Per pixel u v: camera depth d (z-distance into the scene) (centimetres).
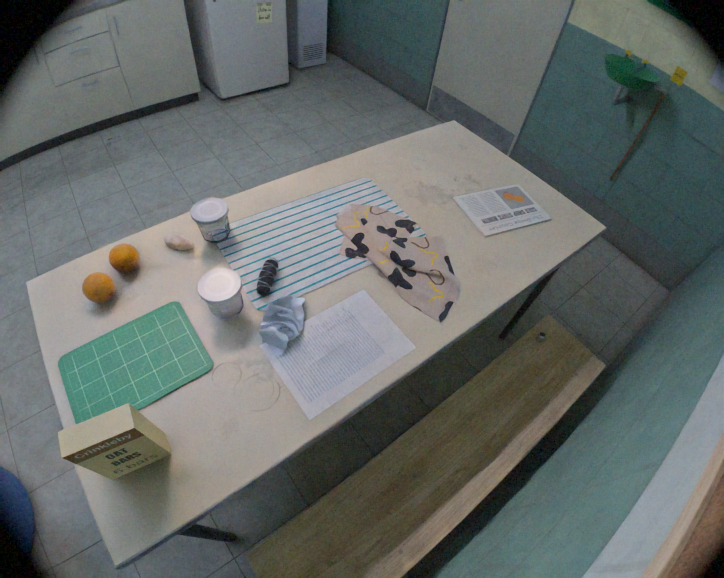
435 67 275.6
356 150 260.8
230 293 79.6
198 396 75.2
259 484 132.3
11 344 150.5
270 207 110.0
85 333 80.2
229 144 251.5
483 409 111.1
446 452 102.6
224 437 71.1
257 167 238.8
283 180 118.0
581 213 124.7
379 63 319.4
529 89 226.4
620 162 200.2
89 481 62.9
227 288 80.3
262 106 285.9
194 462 67.7
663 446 52.1
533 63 215.4
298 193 115.0
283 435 72.6
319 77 325.6
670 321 135.0
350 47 338.0
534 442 106.5
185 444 69.4
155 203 211.0
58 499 118.8
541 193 128.6
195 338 82.3
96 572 107.5
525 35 209.9
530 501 85.8
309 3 289.8
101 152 236.3
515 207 121.1
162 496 63.5
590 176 222.4
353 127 278.7
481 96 257.2
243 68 272.6
